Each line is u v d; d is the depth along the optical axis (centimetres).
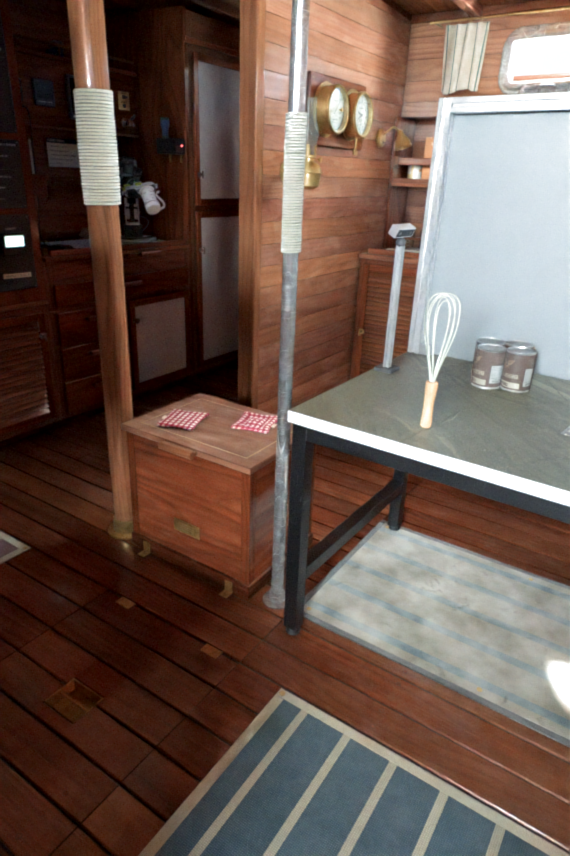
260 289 252.9
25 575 198.2
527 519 242.9
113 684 157.8
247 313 252.7
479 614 187.6
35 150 322.8
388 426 142.9
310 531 217.6
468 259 188.3
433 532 230.7
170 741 142.8
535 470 123.9
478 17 279.2
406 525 234.6
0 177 248.1
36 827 123.9
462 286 191.9
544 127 166.3
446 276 193.9
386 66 295.0
